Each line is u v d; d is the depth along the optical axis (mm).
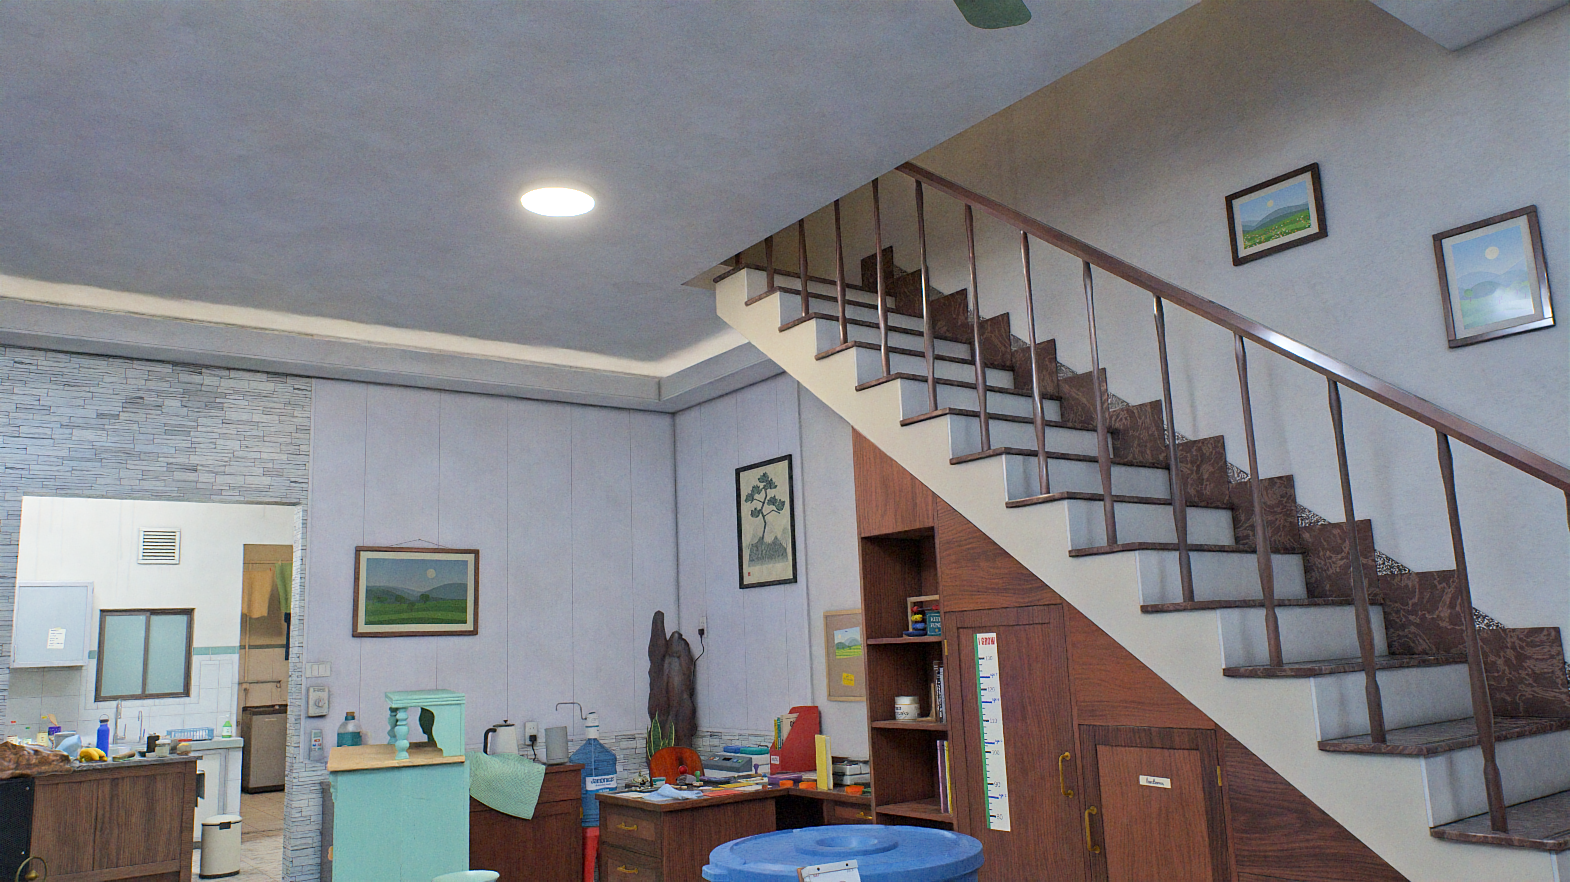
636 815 4780
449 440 6268
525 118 3653
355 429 5971
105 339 5124
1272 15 3988
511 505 6421
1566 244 3195
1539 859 2365
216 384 5600
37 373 5156
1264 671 2872
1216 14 4173
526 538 6442
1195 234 4179
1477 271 3370
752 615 6312
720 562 6616
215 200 4188
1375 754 2651
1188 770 3050
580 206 4285
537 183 4116
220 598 9605
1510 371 3289
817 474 5936
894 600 4275
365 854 4283
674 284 5370
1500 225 3328
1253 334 2995
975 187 5133
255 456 5652
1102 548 3307
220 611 9589
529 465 6528
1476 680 2514
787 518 6099
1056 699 3425
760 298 4862
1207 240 4137
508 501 6415
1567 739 3045
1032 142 4869
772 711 6095
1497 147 3360
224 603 9617
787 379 6199
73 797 6976
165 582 9380
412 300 5442
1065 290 4663
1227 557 3490
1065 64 3455
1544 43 3277
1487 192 3373
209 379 5584
